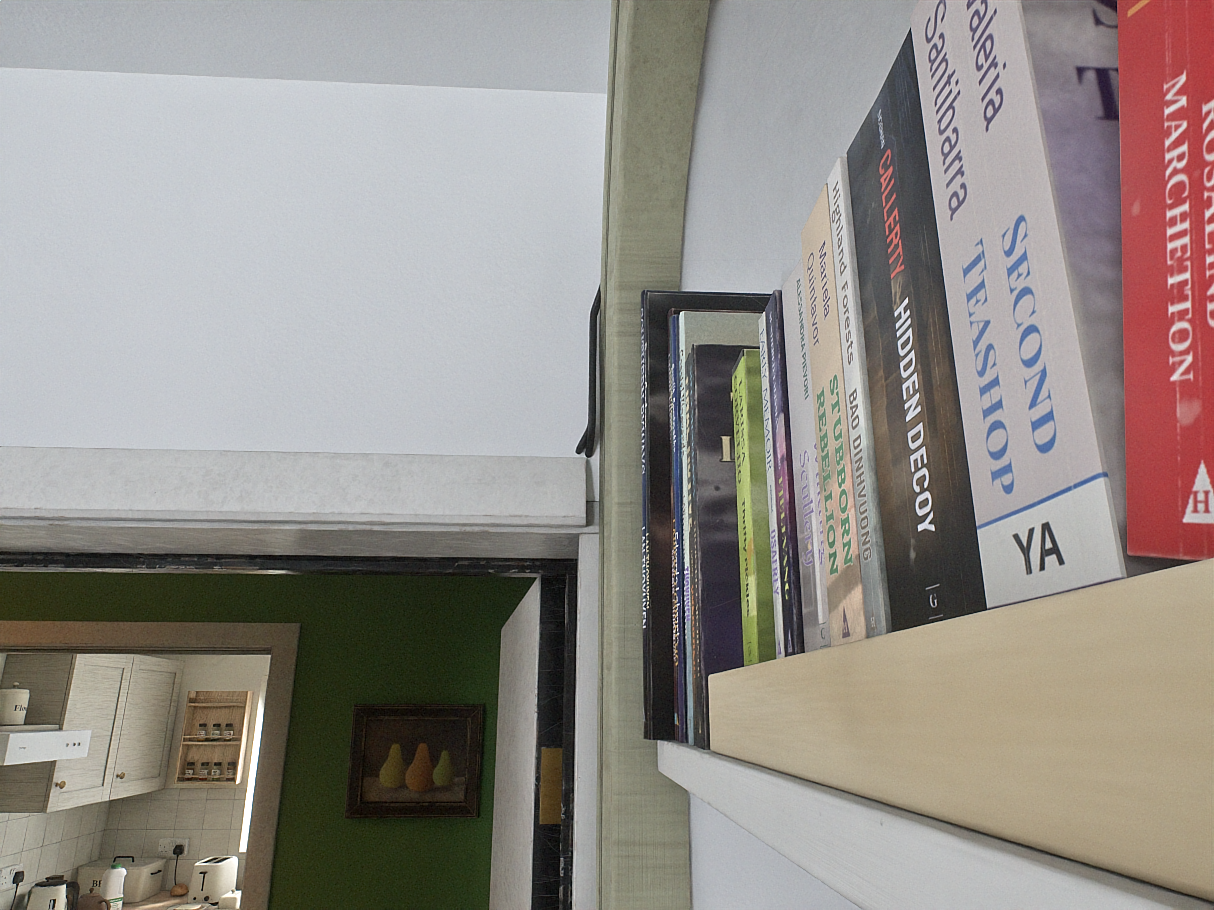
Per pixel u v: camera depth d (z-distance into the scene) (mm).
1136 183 139
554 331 777
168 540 757
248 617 2200
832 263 303
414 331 769
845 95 646
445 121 841
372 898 2018
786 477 365
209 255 780
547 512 707
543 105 854
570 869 777
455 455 729
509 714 1239
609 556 691
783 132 667
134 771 4203
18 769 3526
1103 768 115
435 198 813
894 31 607
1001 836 142
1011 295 181
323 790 2084
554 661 908
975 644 152
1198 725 98
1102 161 169
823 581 322
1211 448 123
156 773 4429
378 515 699
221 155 814
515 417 749
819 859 222
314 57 816
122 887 3924
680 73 624
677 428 604
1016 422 178
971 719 152
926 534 225
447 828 2074
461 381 757
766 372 406
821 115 658
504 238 804
